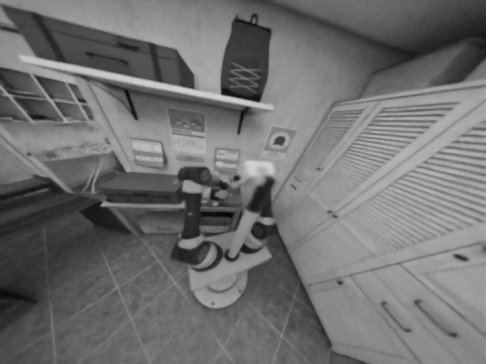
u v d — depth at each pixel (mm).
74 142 1962
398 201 614
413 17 619
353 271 770
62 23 454
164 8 640
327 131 1079
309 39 767
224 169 1314
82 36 478
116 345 768
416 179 567
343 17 677
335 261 890
